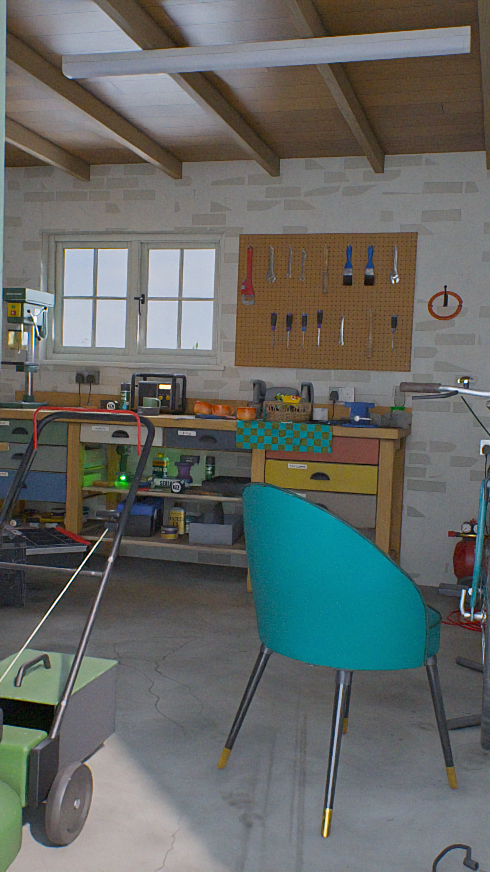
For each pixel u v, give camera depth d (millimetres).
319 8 3082
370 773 2499
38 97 4171
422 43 2987
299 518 2166
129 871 1958
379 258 4929
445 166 4834
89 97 4063
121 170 5356
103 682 2446
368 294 4955
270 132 4571
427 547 4951
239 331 5172
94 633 3765
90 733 2384
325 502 4474
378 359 4956
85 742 2357
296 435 4451
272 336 5071
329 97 3997
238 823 2186
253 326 5147
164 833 2125
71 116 4443
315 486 4484
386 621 2182
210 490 4809
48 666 2435
